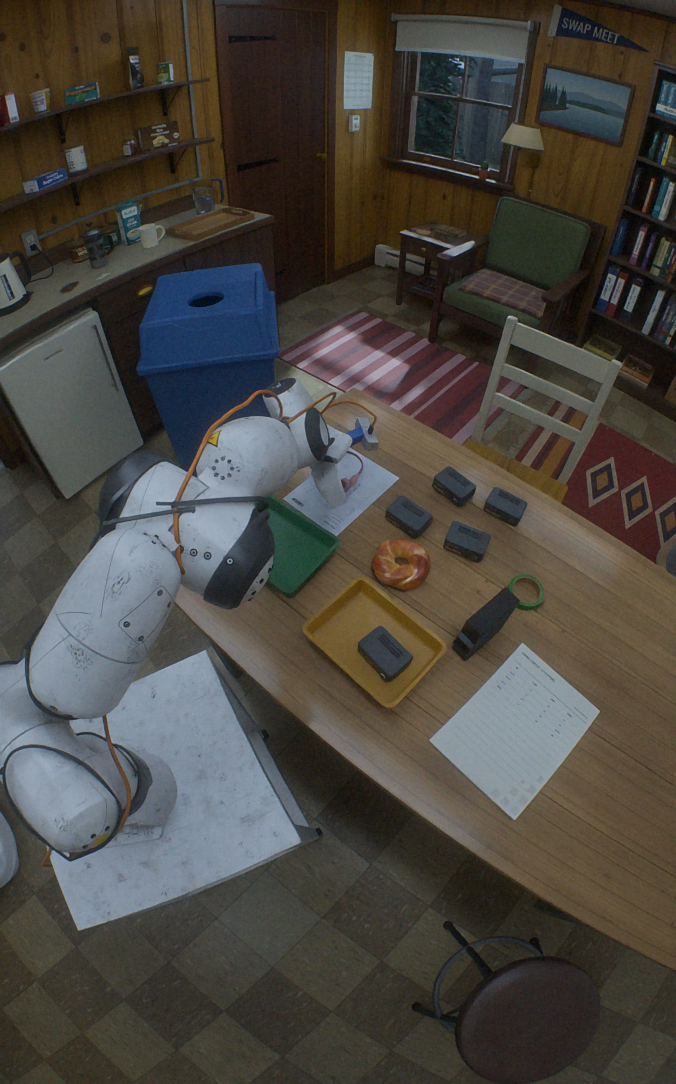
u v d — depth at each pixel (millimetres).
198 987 923
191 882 602
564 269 2444
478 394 2582
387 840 1259
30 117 1132
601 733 787
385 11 2044
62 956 910
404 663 841
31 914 979
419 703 835
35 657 390
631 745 767
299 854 1225
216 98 1824
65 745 415
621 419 2533
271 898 1131
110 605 389
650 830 659
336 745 784
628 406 2620
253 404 1770
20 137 1273
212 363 1562
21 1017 722
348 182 2921
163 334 1460
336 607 934
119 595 391
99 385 1835
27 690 384
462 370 2723
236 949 1018
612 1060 701
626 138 1888
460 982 960
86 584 391
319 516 1096
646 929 539
